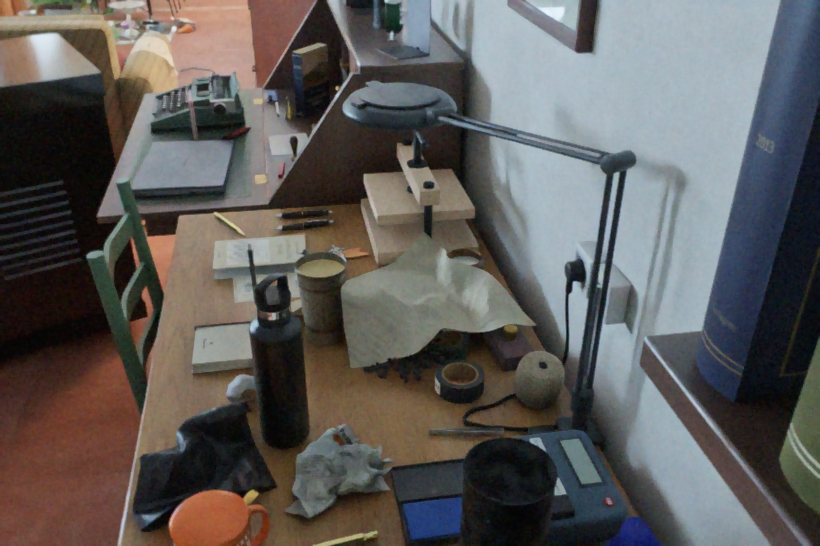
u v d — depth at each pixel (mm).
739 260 365
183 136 2295
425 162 1671
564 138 1266
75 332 2602
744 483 351
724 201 824
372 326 1319
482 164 1787
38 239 2408
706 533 919
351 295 1304
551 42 1288
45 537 1945
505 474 894
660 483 1027
